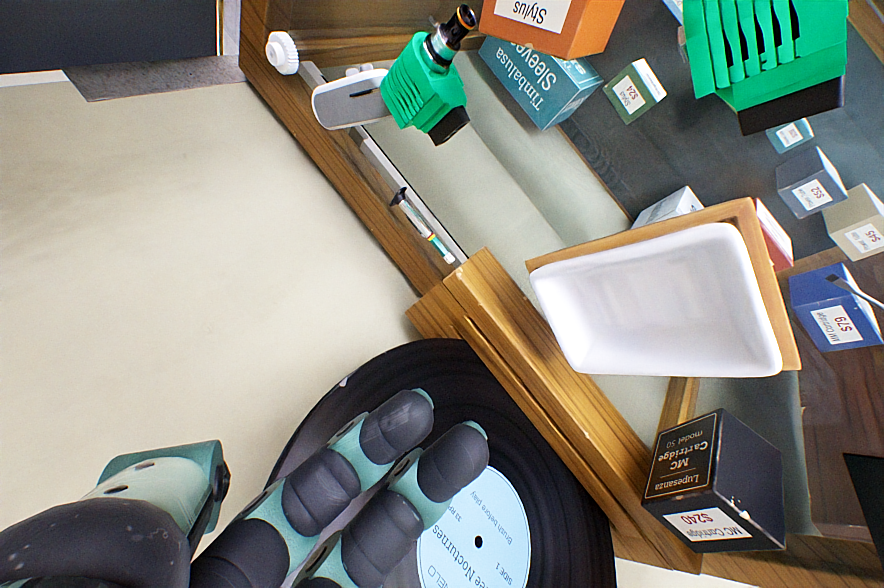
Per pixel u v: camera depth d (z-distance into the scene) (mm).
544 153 664
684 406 513
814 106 138
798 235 587
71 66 337
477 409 290
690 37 142
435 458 76
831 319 355
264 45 356
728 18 133
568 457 306
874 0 435
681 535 240
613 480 285
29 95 293
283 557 61
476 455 74
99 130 310
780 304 167
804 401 508
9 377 225
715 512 211
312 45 417
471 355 310
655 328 225
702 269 192
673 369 204
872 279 602
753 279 158
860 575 250
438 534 233
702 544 232
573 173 692
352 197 391
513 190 561
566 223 603
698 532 228
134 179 309
